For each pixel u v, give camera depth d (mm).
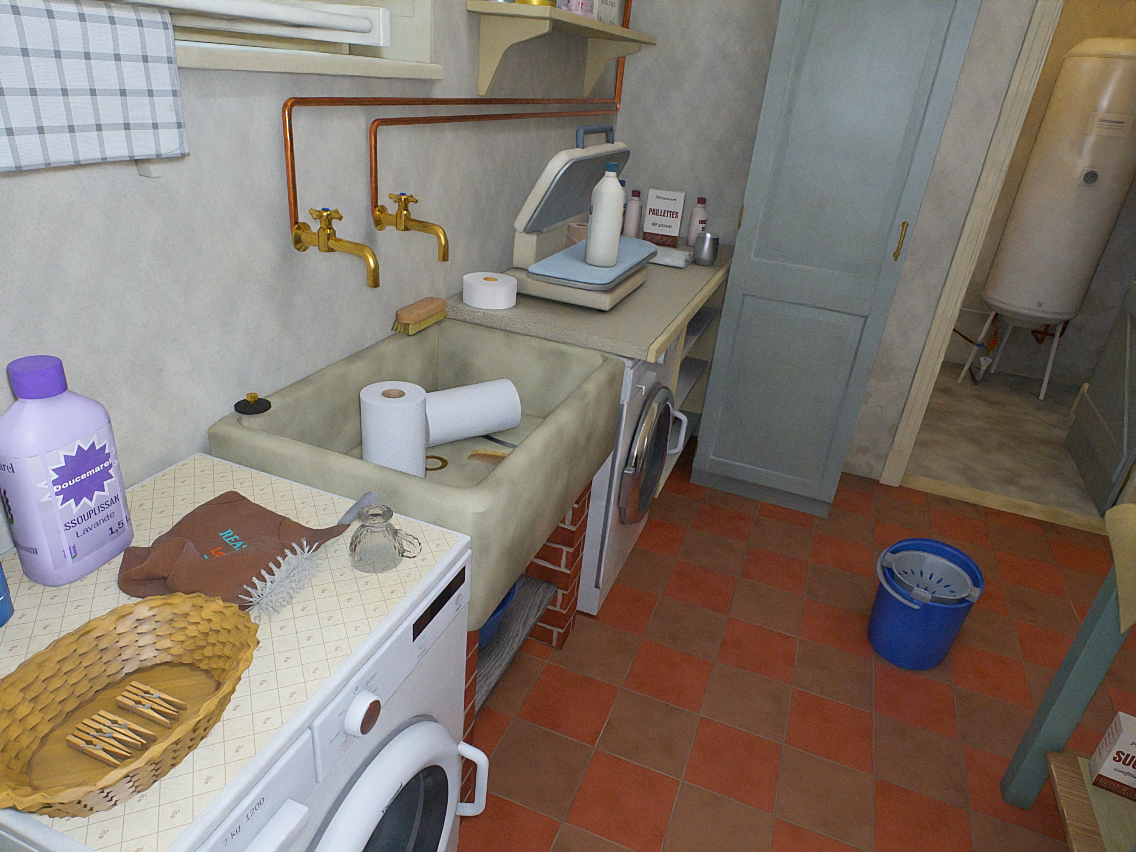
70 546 917
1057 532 2981
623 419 1941
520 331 1929
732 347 2738
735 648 2188
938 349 2940
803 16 2260
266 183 1308
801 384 2698
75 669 764
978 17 2497
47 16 696
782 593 2449
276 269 1383
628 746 1832
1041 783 1730
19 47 680
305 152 1381
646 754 1816
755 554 2639
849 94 2291
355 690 875
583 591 2216
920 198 2330
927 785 1811
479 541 1174
